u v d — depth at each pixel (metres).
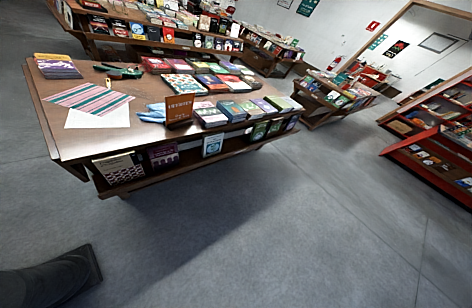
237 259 1.163
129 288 0.909
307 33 4.742
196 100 1.015
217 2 5.145
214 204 1.400
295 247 1.348
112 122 0.697
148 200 1.263
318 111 2.978
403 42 6.421
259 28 3.947
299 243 1.382
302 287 1.162
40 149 1.290
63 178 1.195
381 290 1.311
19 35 2.281
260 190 1.648
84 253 0.922
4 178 1.090
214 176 1.601
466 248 1.952
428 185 2.755
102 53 2.393
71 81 0.800
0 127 1.317
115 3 1.961
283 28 5.168
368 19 3.741
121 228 1.089
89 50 2.415
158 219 1.192
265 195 1.623
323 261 1.336
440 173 2.493
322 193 1.879
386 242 1.661
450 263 1.718
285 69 5.406
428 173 2.681
